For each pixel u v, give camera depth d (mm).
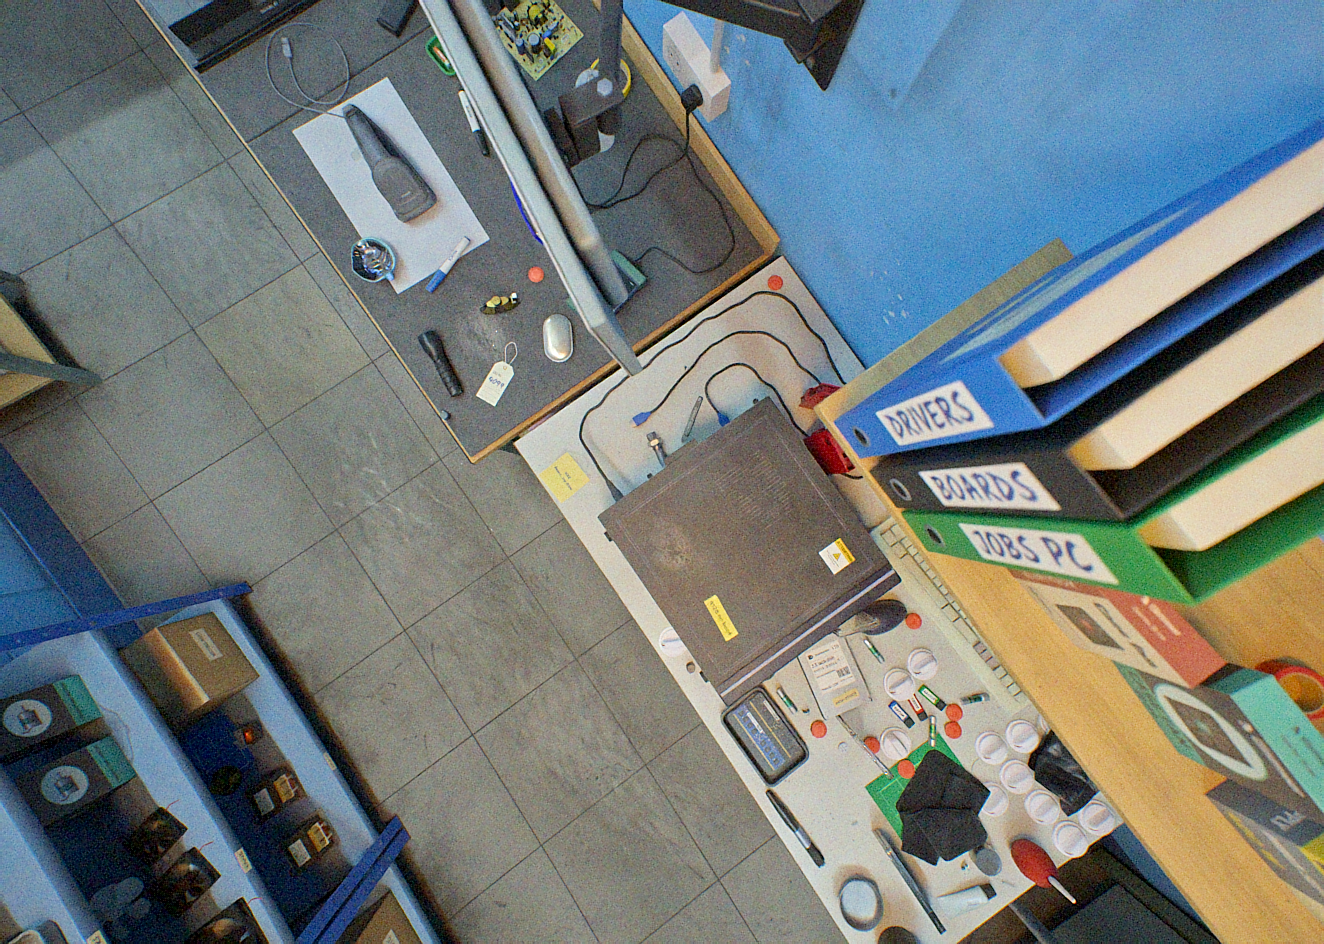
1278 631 675
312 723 2057
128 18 2198
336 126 1348
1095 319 384
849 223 1042
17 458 2111
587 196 1342
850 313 1233
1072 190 658
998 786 1241
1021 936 2018
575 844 2032
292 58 1359
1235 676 560
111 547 2093
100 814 1519
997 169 720
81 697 1514
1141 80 551
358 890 1750
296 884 1893
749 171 1247
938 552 650
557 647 2070
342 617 2077
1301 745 541
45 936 1192
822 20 760
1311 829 592
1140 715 669
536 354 1321
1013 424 394
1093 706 670
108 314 2139
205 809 1519
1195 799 664
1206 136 537
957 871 1238
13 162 2169
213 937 1489
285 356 2131
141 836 1503
